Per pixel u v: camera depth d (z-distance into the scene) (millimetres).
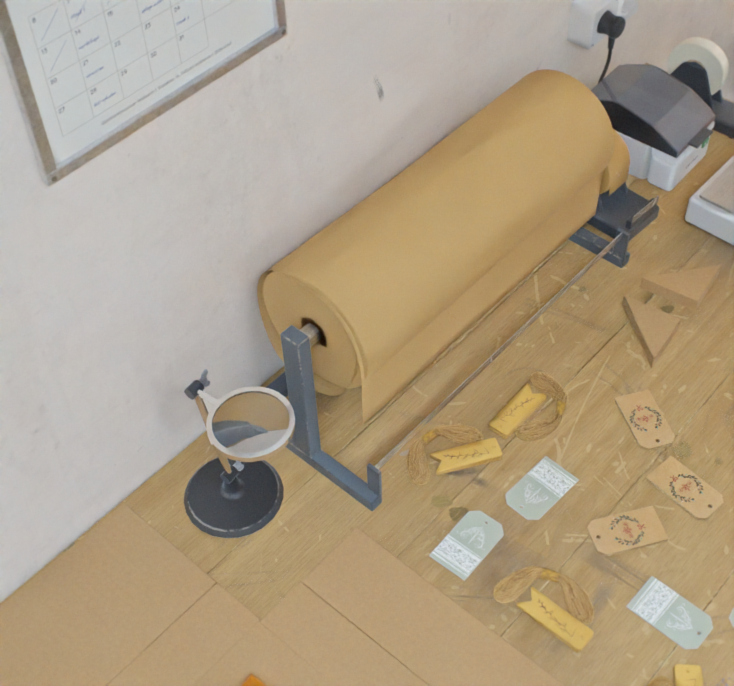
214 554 1424
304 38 1302
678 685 1292
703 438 1525
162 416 1464
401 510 1461
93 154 1125
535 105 1498
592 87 1958
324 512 1461
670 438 1518
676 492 1463
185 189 1275
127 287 1283
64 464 1357
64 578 1402
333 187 1501
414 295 1345
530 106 1497
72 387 1297
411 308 1346
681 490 1465
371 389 1375
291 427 1297
